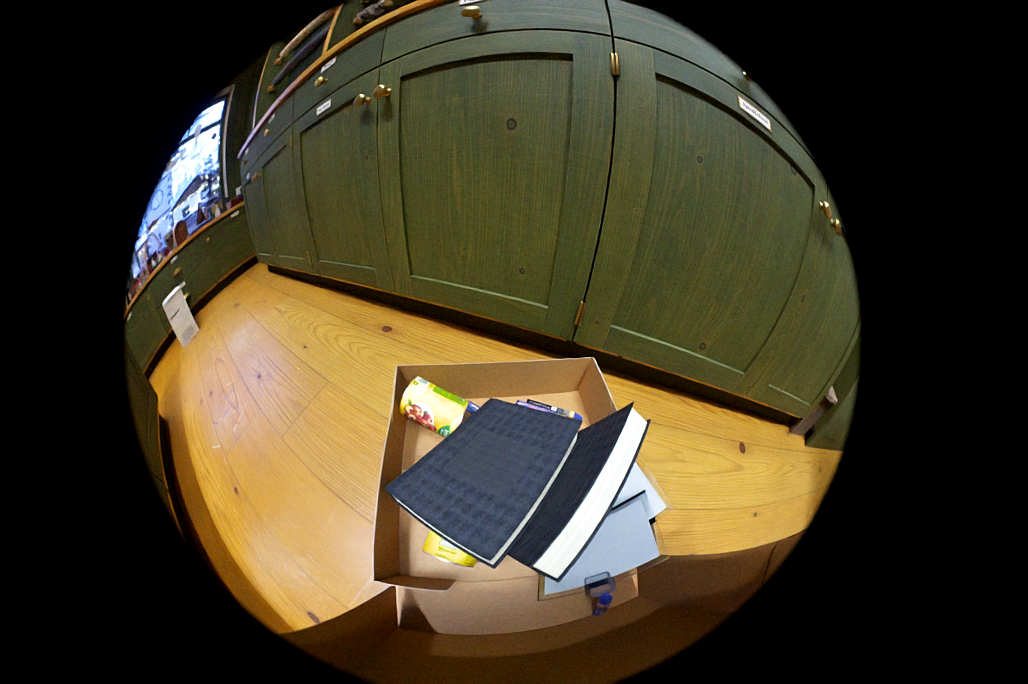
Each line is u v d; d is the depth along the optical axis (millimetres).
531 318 486
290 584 118
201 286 723
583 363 449
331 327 649
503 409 392
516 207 365
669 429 419
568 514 189
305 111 288
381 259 545
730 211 197
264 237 776
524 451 300
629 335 416
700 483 303
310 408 434
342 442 389
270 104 373
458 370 431
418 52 178
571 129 240
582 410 471
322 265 667
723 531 191
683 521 252
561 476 289
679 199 240
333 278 717
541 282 437
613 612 129
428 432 428
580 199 309
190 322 529
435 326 662
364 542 250
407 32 130
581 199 309
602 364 557
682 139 173
